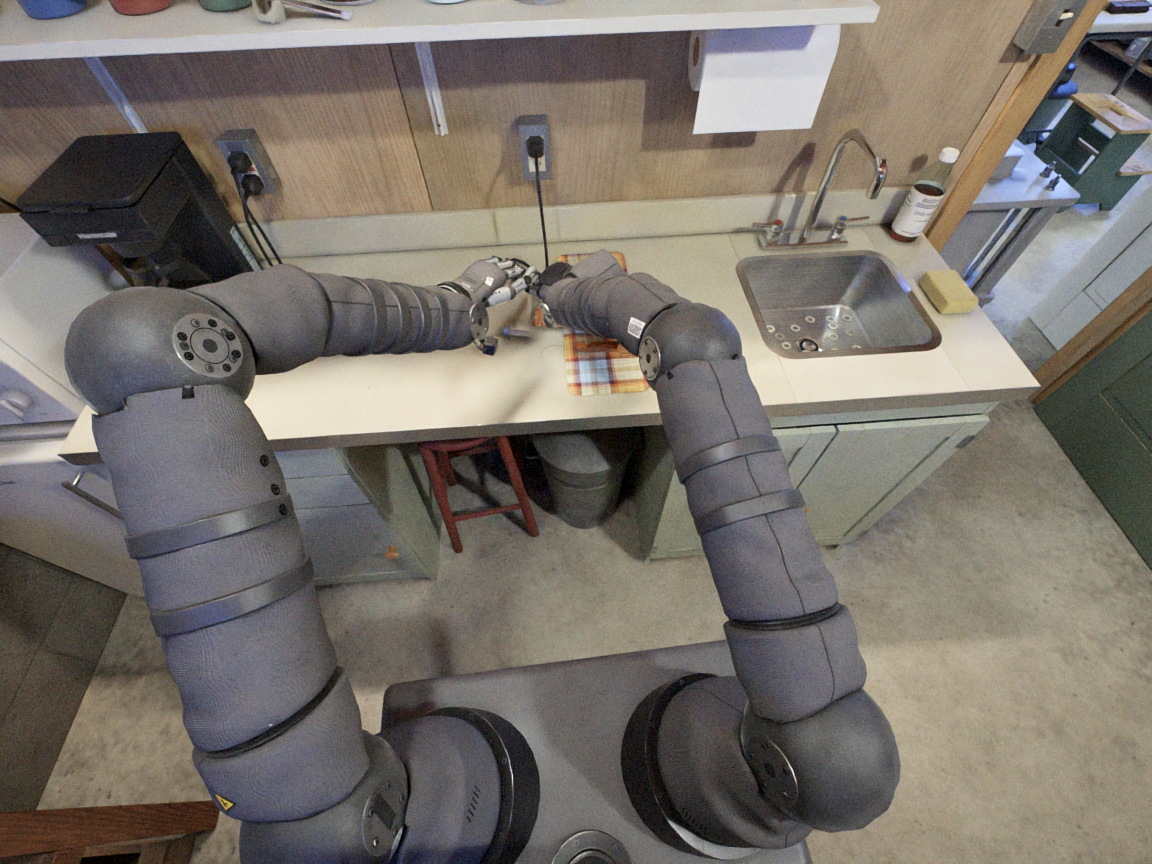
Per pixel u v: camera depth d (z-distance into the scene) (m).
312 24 0.699
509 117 1.013
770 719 0.388
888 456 1.190
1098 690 1.474
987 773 1.364
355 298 0.458
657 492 1.363
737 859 0.476
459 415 0.940
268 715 0.321
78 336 0.293
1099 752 1.388
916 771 1.369
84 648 1.507
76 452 0.902
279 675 0.328
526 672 0.600
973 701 1.462
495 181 1.118
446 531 1.781
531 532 1.736
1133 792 1.337
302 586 0.352
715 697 0.484
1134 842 1.278
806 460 1.160
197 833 1.310
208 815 1.293
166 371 0.302
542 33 0.709
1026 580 1.660
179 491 0.304
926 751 1.395
